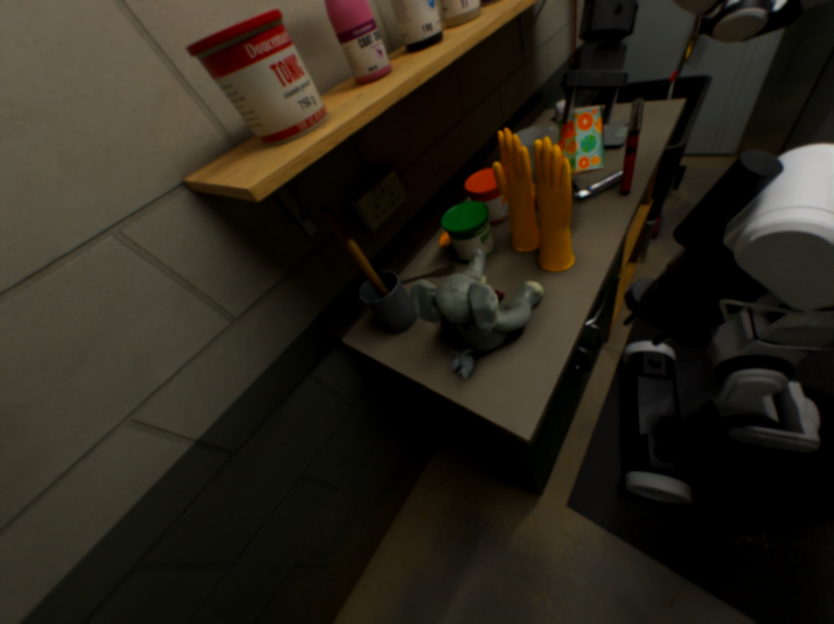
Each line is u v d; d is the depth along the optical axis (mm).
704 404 1124
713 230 307
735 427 939
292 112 424
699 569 985
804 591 901
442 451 1449
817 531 967
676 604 955
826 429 861
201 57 374
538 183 644
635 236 1312
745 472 974
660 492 1075
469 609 1078
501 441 722
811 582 907
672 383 1178
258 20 361
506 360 637
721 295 322
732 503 1061
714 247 316
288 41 402
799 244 237
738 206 279
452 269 865
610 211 839
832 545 941
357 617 1149
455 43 576
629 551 1059
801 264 246
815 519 984
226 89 399
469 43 593
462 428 901
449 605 1099
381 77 558
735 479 971
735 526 1024
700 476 999
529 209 739
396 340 757
